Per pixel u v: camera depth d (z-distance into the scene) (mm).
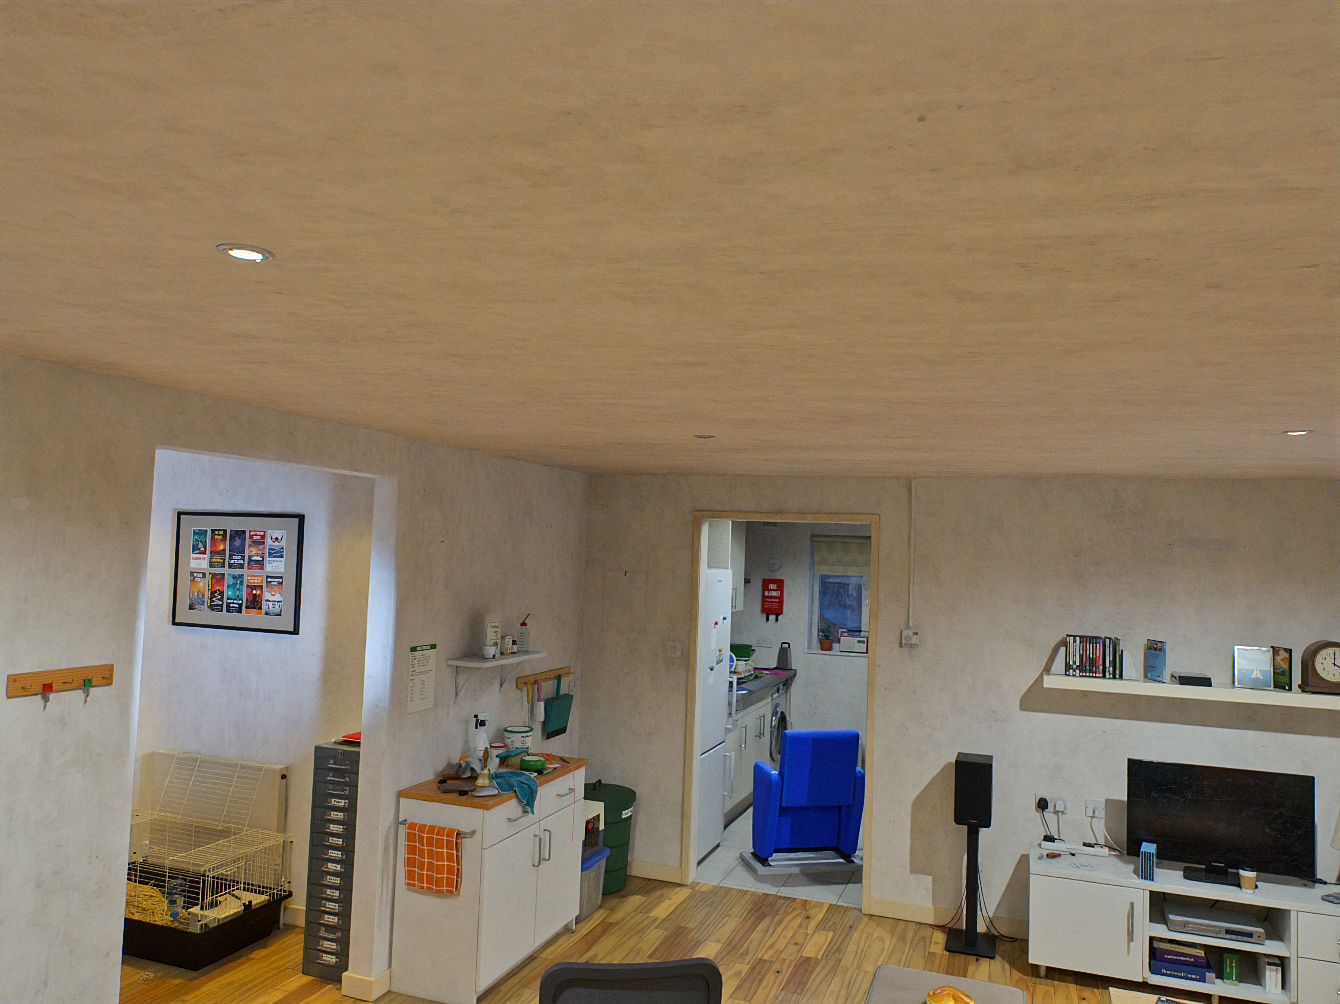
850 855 5820
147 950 4161
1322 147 1001
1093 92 903
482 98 960
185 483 5032
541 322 1906
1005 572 4912
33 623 2534
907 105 942
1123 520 4740
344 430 3679
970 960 4487
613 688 5607
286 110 1003
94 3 813
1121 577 4726
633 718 5552
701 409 2981
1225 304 1601
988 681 4905
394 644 3991
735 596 7214
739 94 932
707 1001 2276
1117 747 4683
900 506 5113
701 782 5682
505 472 4822
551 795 4396
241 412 3195
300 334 2100
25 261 1605
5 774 2470
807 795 5613
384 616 3980
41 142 1109
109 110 1018
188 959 4081
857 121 980
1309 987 3934
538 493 5152
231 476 4930
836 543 8108
